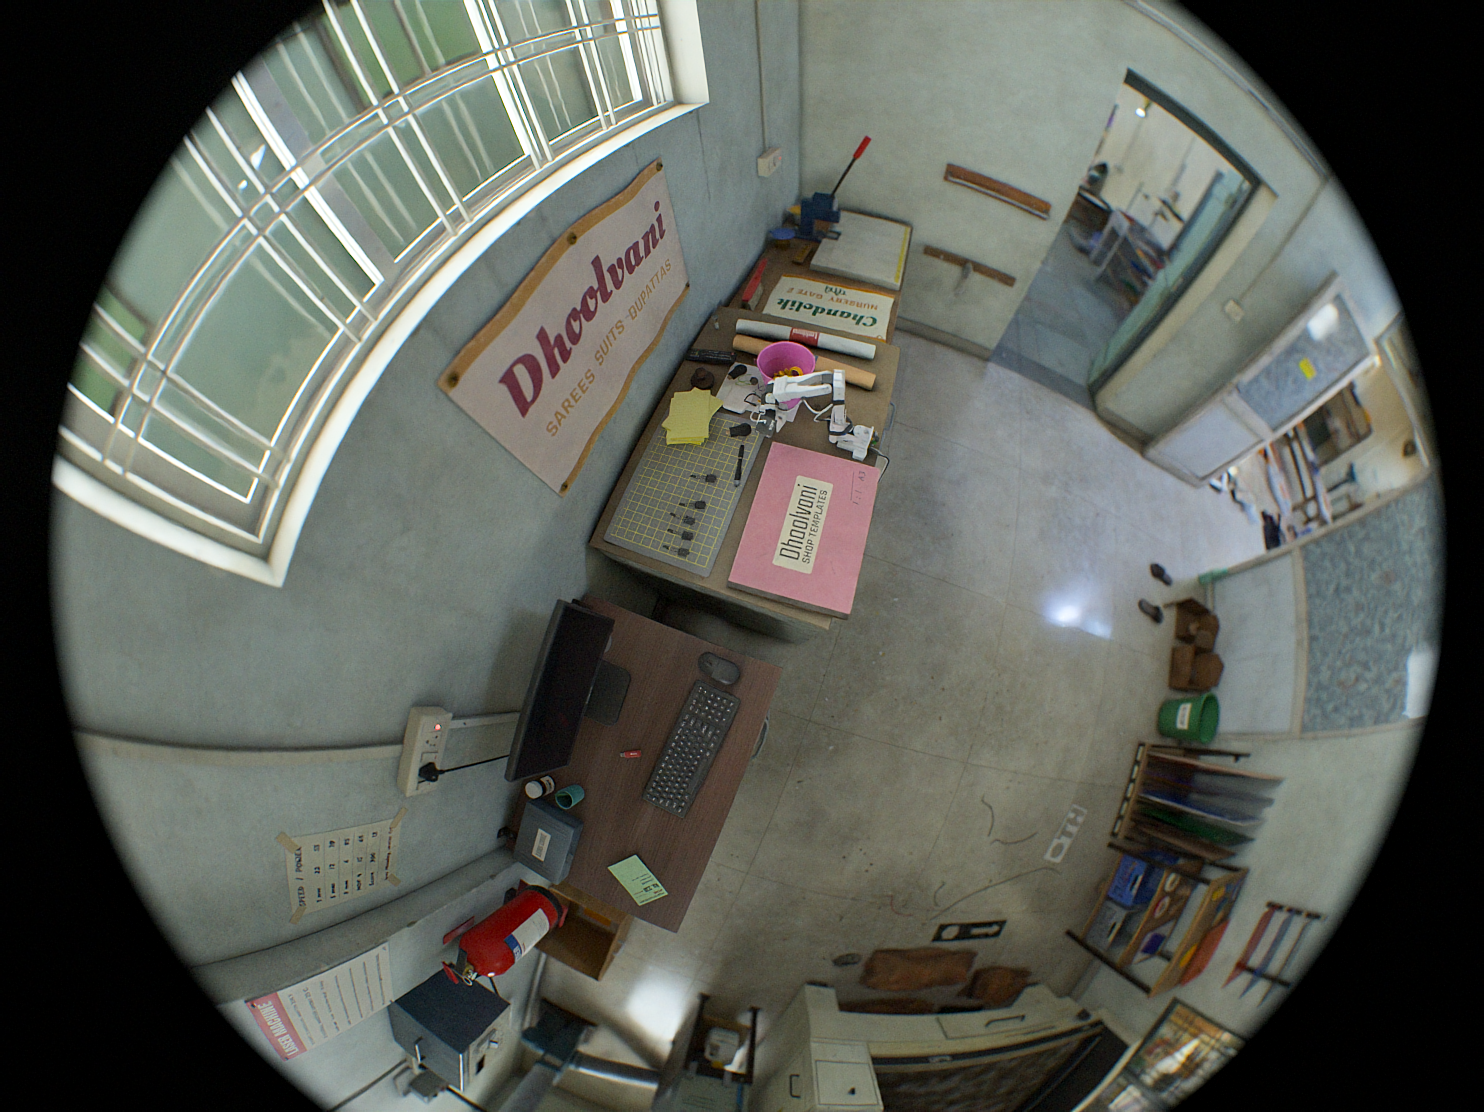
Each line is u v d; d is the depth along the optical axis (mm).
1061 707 1518
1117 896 936
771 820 1498
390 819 444
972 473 1903
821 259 1341
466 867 669
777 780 1552
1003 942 1136
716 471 1019
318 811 282
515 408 601
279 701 247
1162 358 1293
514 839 856
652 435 1069
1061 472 1877
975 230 1358
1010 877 1276
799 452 1004
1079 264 2568
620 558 1040
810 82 893
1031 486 1863
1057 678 1563
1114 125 1487
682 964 1261
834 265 1325
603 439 929
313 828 261
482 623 685
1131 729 1412
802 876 1404
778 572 918
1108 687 1508
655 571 1025
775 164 1050
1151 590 1623
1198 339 1006
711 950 1289
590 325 700
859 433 948
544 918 714
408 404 393
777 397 854
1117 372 1726
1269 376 681
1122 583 1659
